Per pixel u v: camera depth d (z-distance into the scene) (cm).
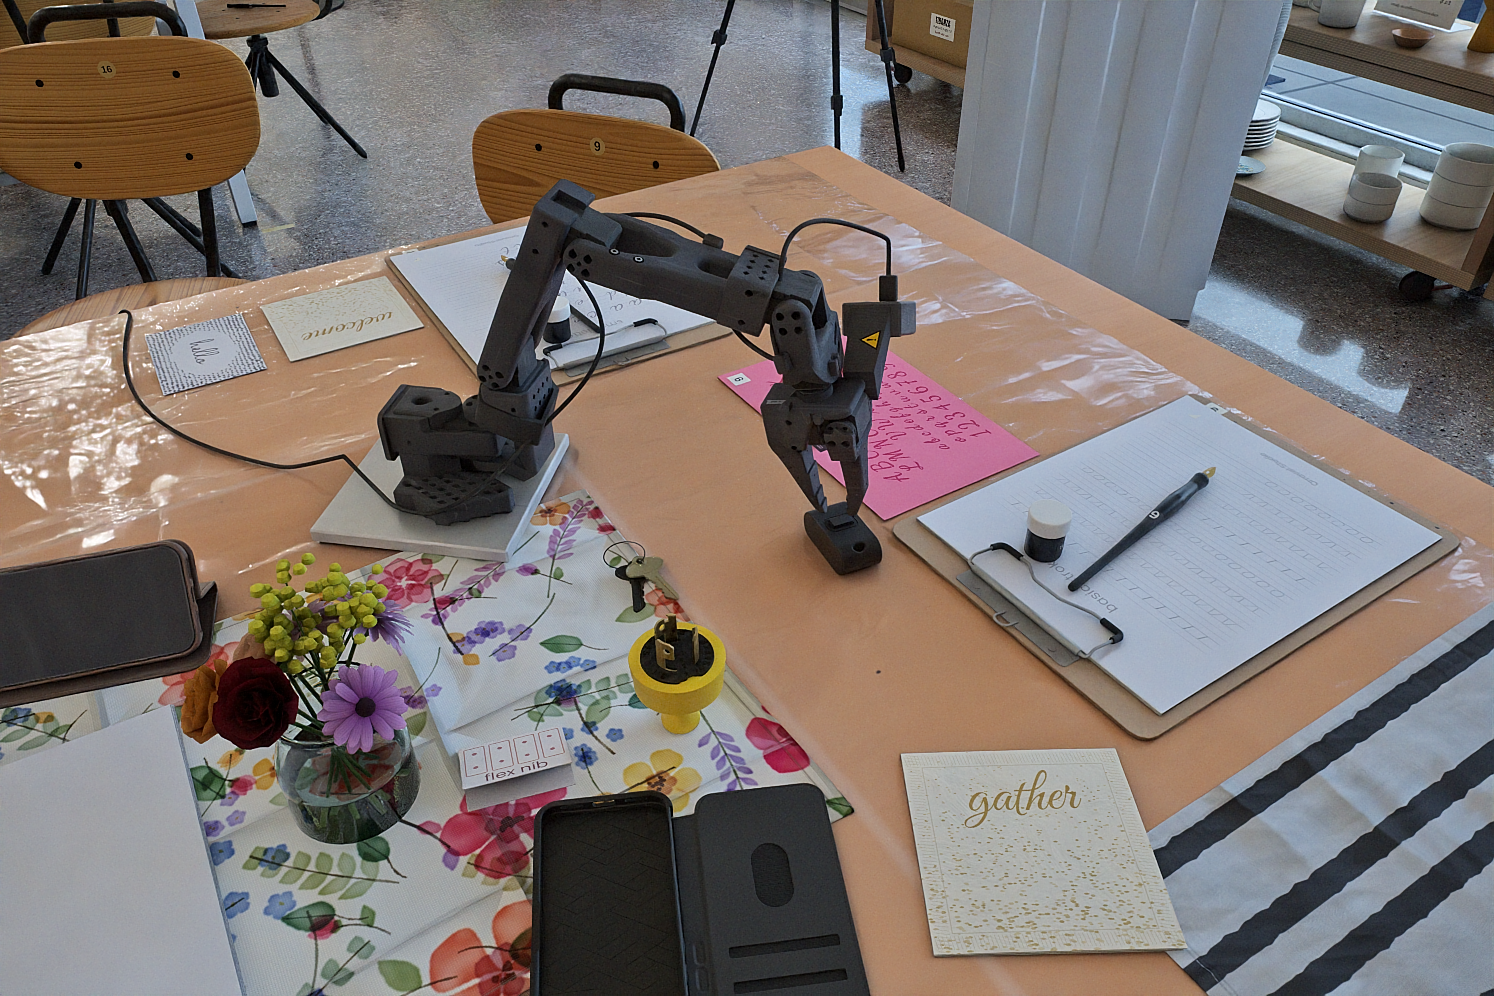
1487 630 73.3
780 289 67.4
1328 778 63.8
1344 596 75.3
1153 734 66.2
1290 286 277.0
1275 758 65.0
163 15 157.5
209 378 99.8
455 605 75.9
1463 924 56.5
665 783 63.9
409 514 81.9
